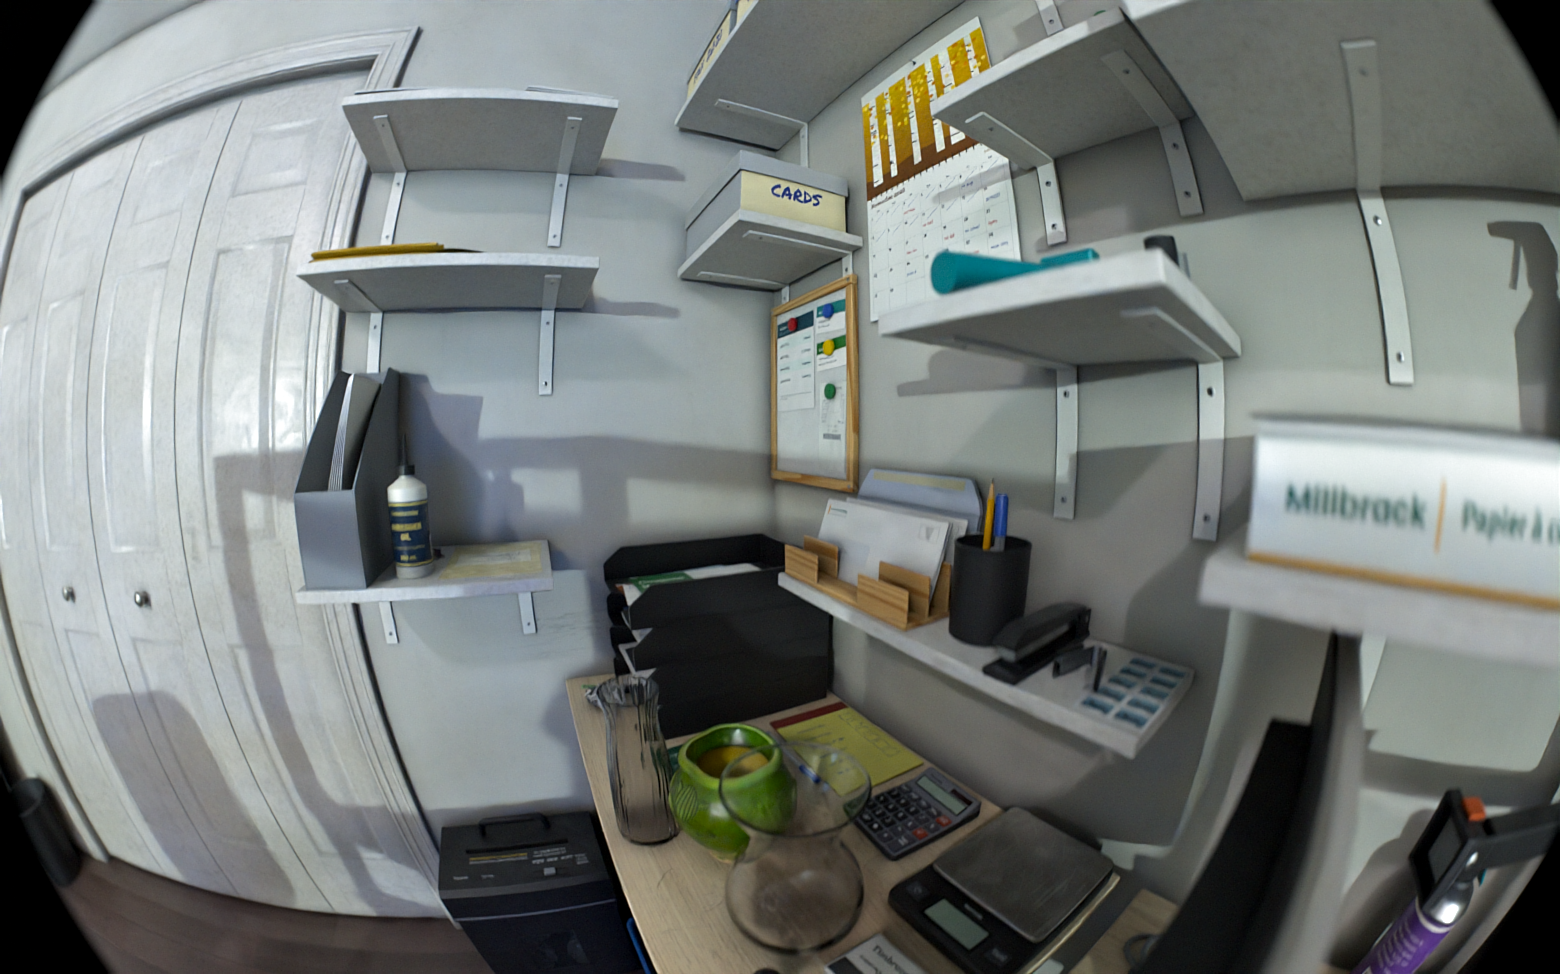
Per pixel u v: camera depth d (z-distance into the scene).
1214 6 0.094
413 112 0.457
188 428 0.432
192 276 0.389
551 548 0.830
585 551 0.862
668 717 0.678
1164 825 0.323
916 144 0.601
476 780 0.752
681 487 0.949
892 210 0.664
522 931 0.586
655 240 0.875
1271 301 0.258
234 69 0.278
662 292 0.894
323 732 0.604
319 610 0.616
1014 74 0.297
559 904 0.625
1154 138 0.317
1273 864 0.072
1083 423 0.445
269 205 0.473
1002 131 0.384
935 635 0.482
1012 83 0.310
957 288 0.301
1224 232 0.283
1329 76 0.085
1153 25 0.127
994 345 0.372
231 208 0.416
